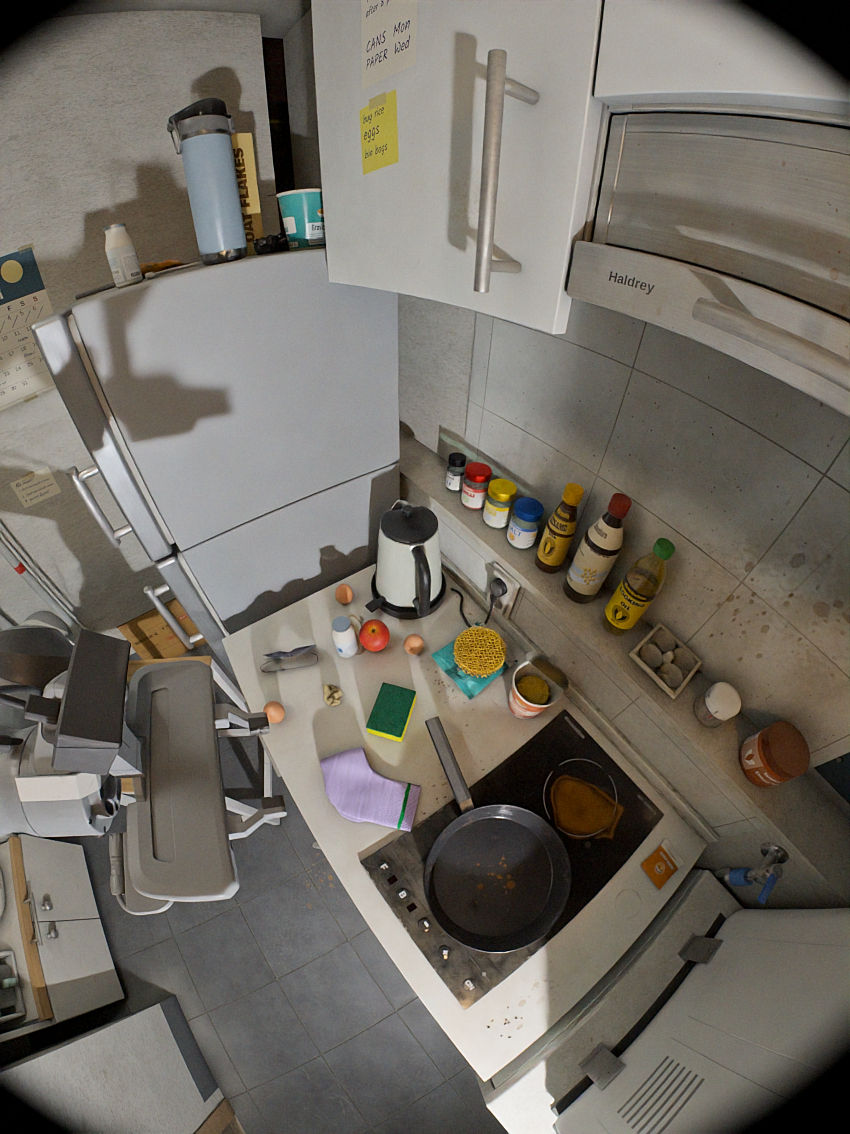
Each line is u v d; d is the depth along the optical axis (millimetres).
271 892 1068
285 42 558
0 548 887
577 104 133
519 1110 257
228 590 830
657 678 531
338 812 588
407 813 582
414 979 400
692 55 76
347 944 959
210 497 664
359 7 167
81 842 1076
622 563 642
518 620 804
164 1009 677
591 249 189
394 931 453
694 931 411
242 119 626
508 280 255
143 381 465
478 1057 312
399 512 781
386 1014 795
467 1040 332
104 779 209
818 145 72
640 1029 316
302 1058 675
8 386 721
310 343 587
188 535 682
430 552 768
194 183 363
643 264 169
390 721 675
